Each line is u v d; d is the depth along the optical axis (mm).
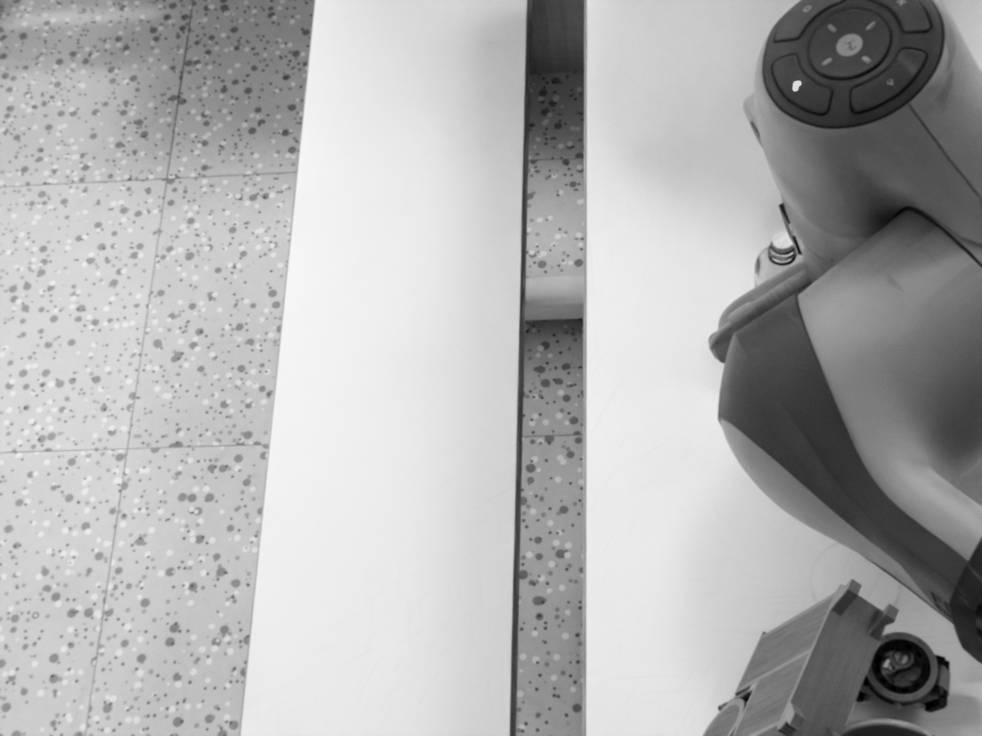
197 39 2355
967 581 576
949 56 620
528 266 2108
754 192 1333
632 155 1364
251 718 1456
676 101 1385
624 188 1349
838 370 626
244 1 2379
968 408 625
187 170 2246
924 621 1148
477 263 1654
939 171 622
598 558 1199
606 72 1408
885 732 1029
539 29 2172
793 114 633
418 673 1457
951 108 620
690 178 1346
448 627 1474
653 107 1385
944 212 628
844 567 1174
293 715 1453
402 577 1503
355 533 1529
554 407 2008
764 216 1321
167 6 2391
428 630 1475
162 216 2214
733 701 1108
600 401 1259
